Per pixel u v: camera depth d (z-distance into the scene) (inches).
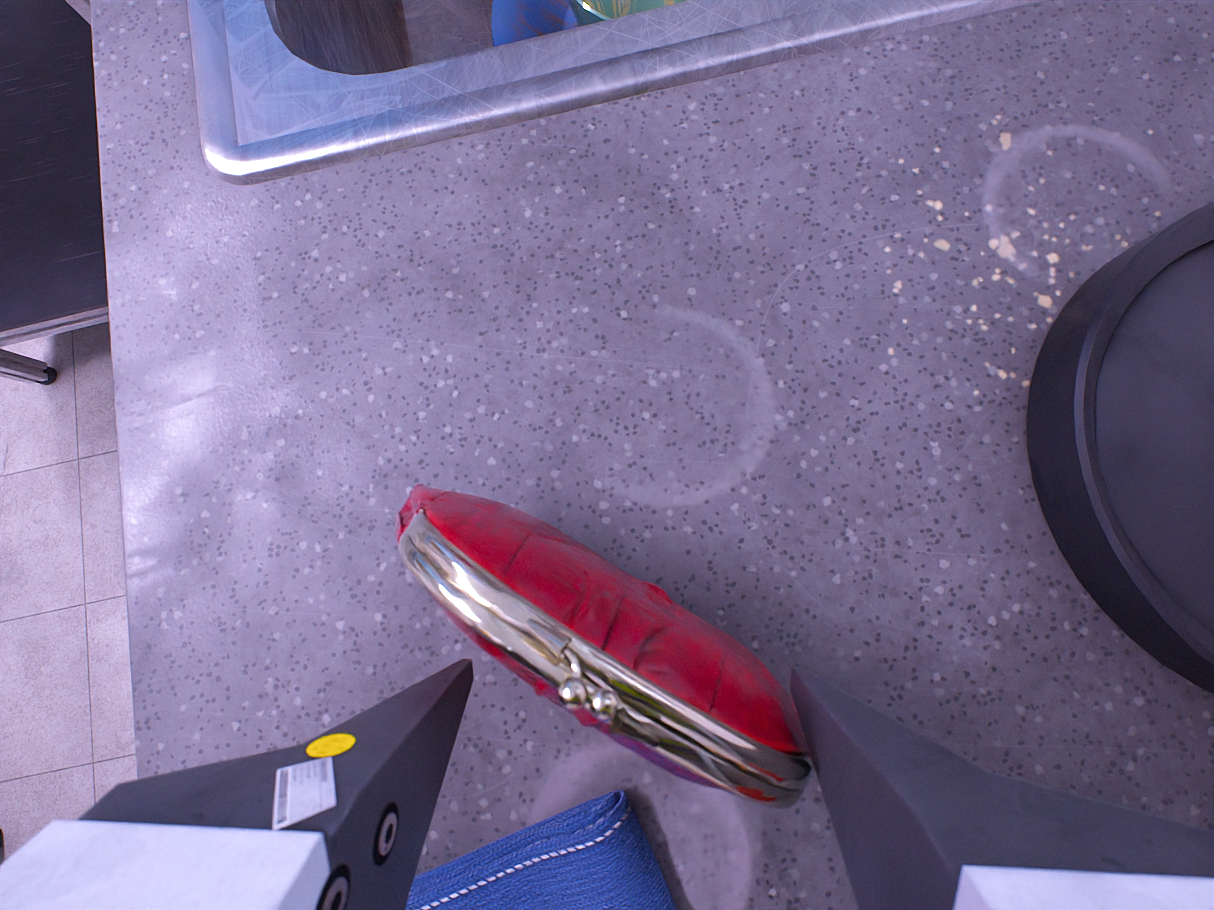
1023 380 7.43
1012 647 6.91
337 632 7.45
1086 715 6.73
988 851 2.52
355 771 3.12
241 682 7.42
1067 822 2.67
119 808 2.85
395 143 8.50
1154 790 6.56
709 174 8.20
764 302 7.83
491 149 8.49
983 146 8.00
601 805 6.58
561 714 7.11
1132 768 6.61
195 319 8.34
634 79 8.37
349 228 8.42
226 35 9.02
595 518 7.48
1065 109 8.02
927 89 8.20
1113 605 6.61
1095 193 7.79
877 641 7.02
